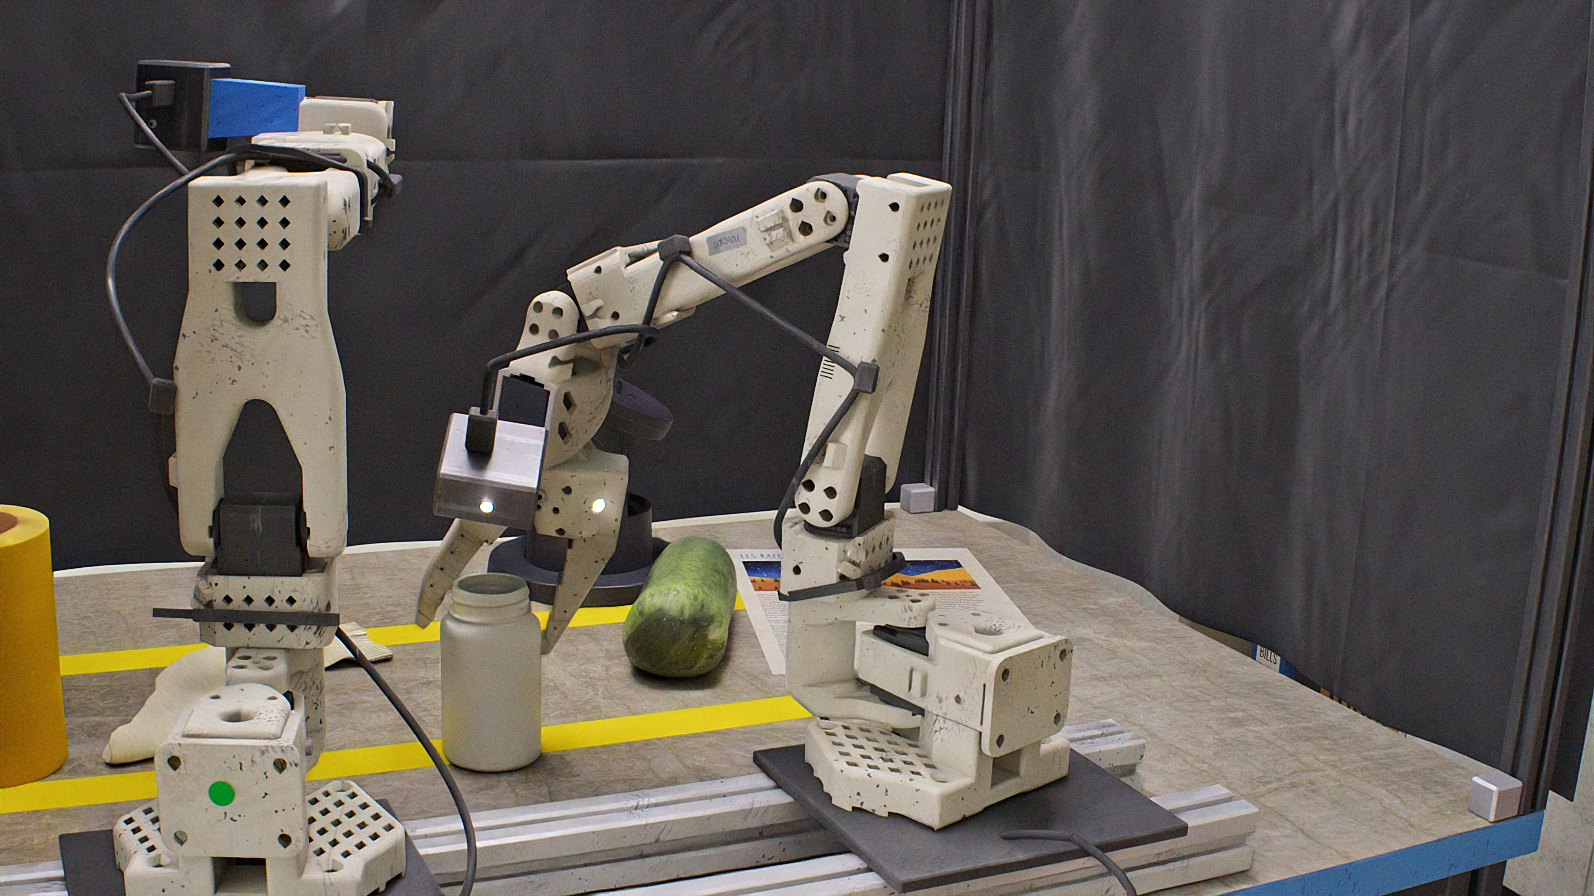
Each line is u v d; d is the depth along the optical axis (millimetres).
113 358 1092
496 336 1193
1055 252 1248
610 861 738
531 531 1129
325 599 676
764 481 1317
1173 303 1129
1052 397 1259
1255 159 1035
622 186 1208
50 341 1070
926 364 1343
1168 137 1122
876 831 723
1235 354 1065
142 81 830
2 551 765
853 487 749
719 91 1230
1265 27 1016
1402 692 941
